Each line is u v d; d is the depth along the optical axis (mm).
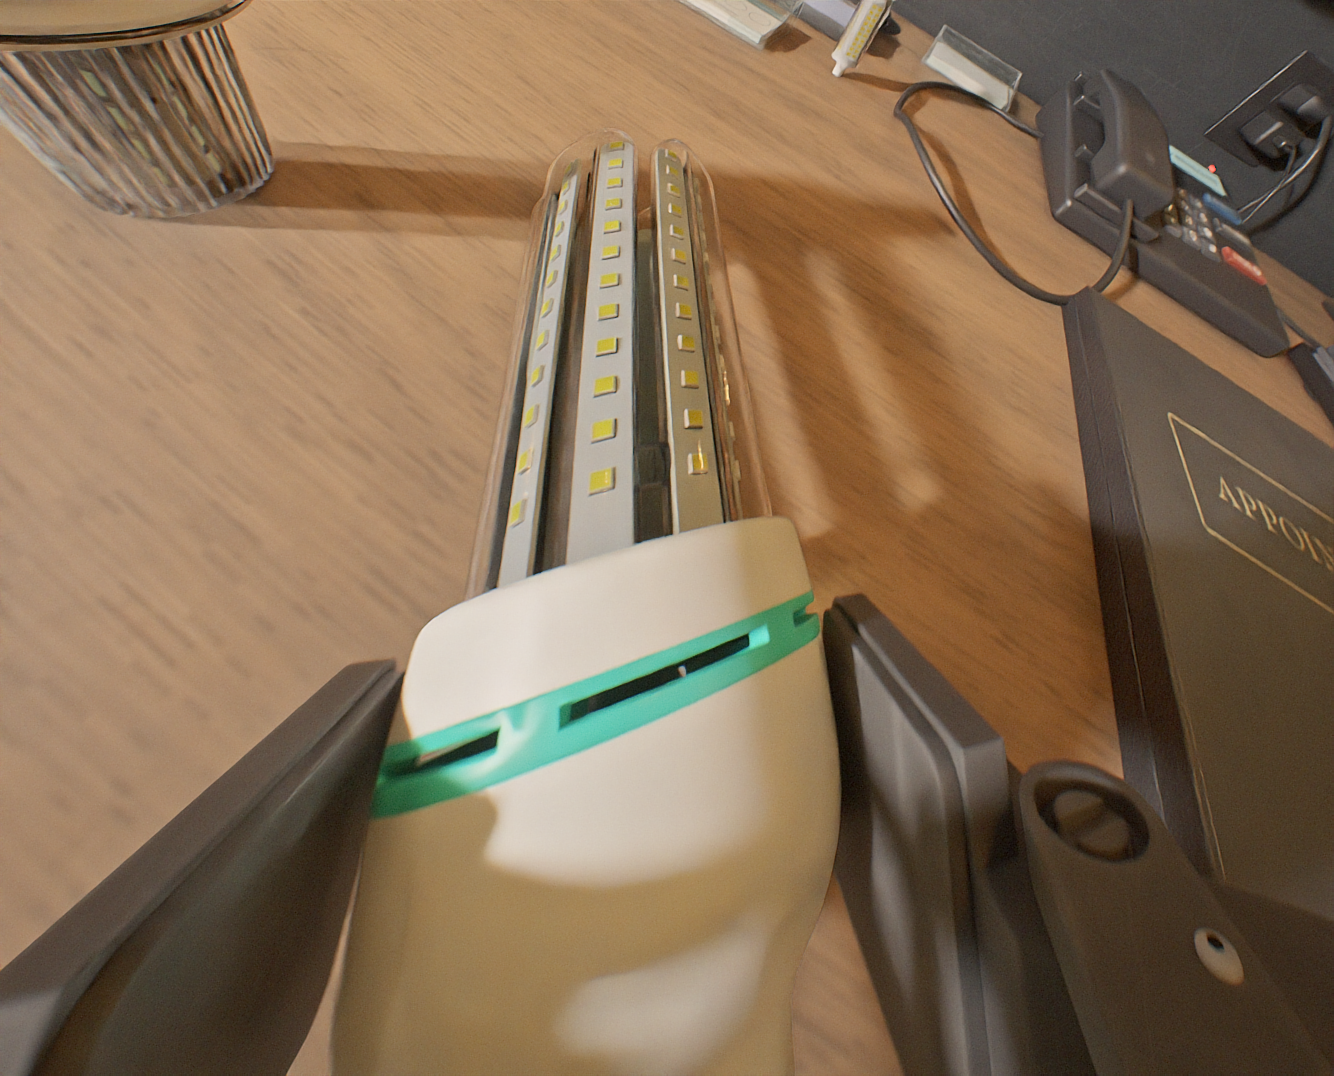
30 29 61
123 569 63
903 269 200
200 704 59
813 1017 61
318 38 150
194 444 75
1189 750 92
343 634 69
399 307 105
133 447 72
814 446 126
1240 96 440
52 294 80
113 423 73
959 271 217
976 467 143
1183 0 422
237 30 138
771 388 133
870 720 52
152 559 65
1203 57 437
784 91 271
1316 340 372
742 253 167
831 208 209
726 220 175
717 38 284
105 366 77
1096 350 191
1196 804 86
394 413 91
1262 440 191
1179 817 86
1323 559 153
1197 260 298
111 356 78
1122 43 459
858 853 51
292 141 122
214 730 58
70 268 83
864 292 179
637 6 269
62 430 70
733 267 160
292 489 77
